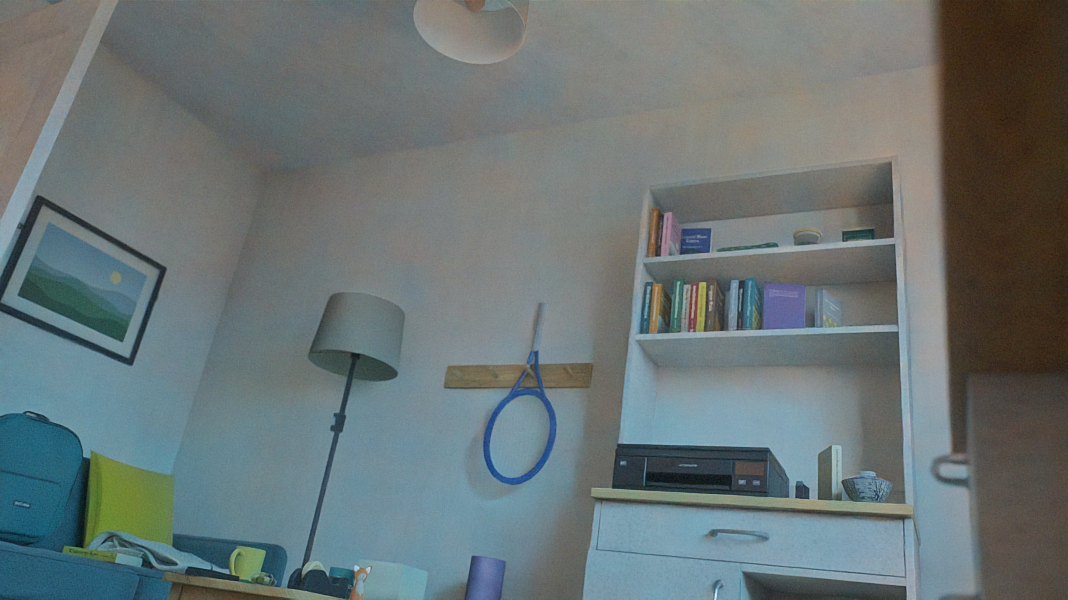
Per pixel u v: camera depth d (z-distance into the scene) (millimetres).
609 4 2788
